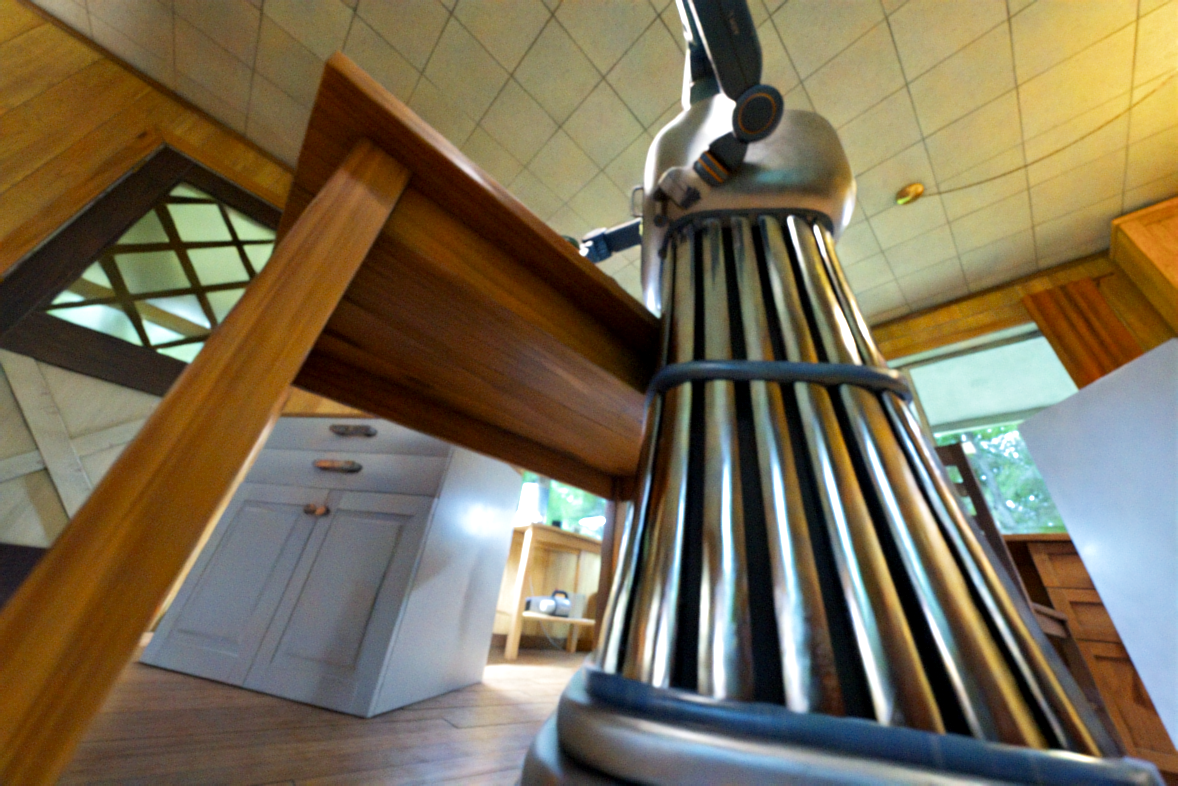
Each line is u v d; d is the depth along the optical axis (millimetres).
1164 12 1375
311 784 586
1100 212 1995
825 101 1723
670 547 358
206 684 968
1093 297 2070
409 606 1026
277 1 1647
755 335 482
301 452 1340
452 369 875
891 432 395
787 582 323
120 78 1902
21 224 1534
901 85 1642
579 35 1625
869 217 2169
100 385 1569
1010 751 248
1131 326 1985
